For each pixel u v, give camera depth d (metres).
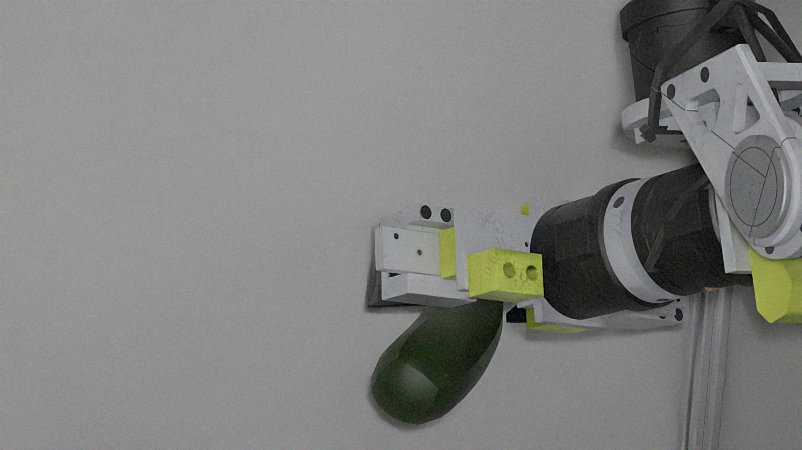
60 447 1.018
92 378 1.019
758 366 1.140
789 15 1.107
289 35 1.033
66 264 1.002
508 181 1.107
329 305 1.071
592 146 1.127
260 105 1.033
